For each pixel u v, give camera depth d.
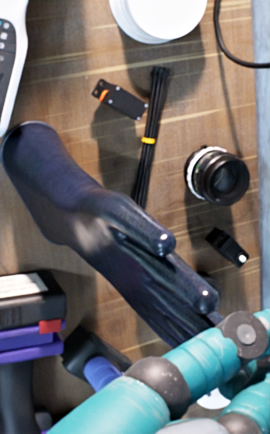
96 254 0.509
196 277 0.359
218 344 0.199
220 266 0.788
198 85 0.699
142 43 0.656
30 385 0.673
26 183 0.594
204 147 0.706
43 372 0.726
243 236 0.789
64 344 0.718
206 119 0.716
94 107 0.656
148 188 0.711
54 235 0.627
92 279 0.716
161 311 0.435
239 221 0.779
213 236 0.756
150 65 0.667
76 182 0.526
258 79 0.743
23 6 0.537
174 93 0.689
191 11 0.633
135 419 0.172
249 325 0.206
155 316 0.452
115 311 0.742
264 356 0.214
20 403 0.668
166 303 0.401
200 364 0.194
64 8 0.611
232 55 0.668
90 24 0.627
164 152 0.706
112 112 0.666
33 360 0.661
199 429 0.175
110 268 0.498
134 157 0.692
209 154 0.689
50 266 0.689
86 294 0.719
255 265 0.811
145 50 0.660
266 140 0.759
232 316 0.206
